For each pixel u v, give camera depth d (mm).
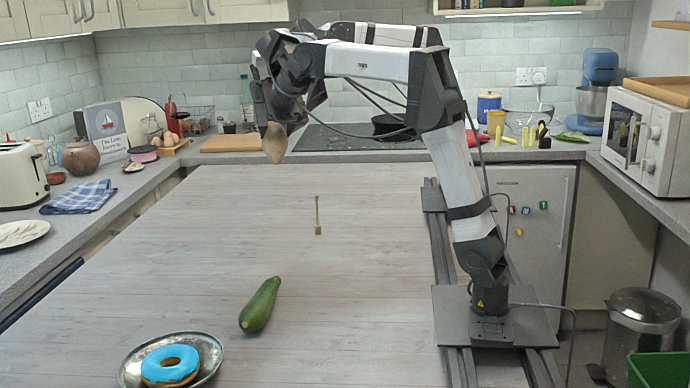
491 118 2293
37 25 1777
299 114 1105
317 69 947
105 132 2163
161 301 1117
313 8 2574
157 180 2017
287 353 935
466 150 880
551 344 853
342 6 2562
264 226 1476
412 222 1463
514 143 2219
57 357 945
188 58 2698
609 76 2230
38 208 1713
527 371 841
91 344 980
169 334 951
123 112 2418
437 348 931
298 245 1352
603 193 2200
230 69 2703
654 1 2275
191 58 2697
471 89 2657
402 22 2571
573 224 2261
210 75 2721
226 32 2641
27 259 1356
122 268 1267
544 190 2172
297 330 1000
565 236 2235
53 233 1512
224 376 882
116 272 1249
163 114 2640
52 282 1415
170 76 2736
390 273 1195
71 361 933
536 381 783
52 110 2356
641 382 1727
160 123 2590
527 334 881
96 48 2711
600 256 2299
